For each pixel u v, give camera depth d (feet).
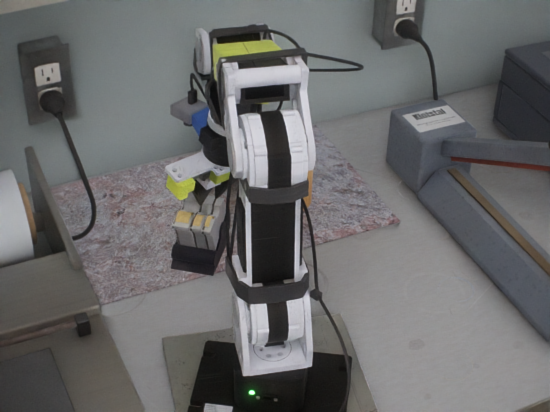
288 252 3.360
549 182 4.988
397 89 5.445
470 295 4.301
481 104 5.549
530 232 4.662
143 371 3.876
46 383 3.313
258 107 3.826
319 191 4.829
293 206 3.253
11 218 3.812
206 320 4.116
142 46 4.558
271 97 3.145
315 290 3.495
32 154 4.239
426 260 4.472
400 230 4.632
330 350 3.963
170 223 4.591
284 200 3.095
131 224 4.574
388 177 4.957
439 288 4.329
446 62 5.483
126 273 4.309
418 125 4.708
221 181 3.958
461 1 5.255
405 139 4.754
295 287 3.380
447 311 4.217
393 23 4.946
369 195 4.821
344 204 4.756
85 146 4.756
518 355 4.026
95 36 4.411
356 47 5.135
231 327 4.090
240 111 3.731
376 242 4.556
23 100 4.441
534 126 5.012
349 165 5.010
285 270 3.402
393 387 3.867
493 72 5.696
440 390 3.863
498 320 4.184
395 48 5.257
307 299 3.482
